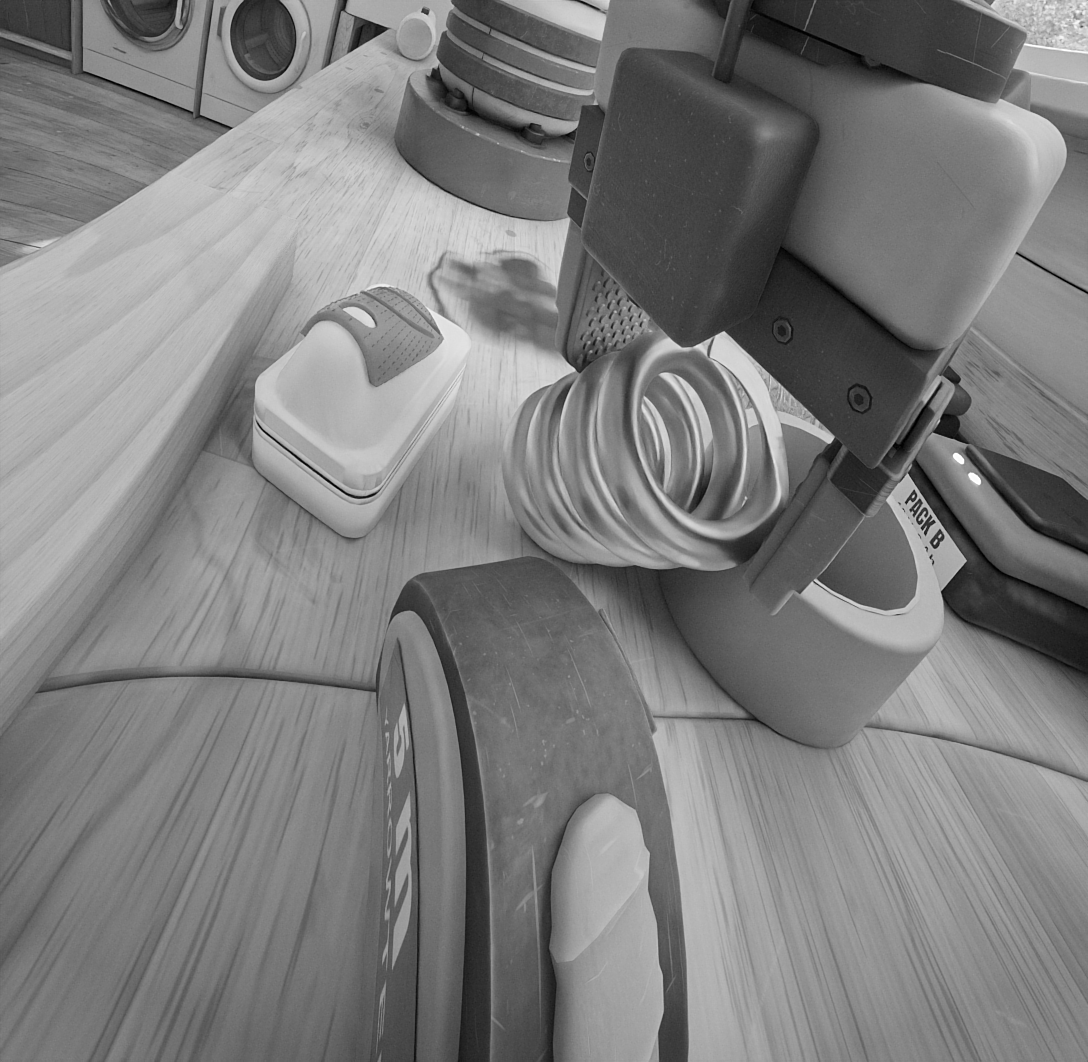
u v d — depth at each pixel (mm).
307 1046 79
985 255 62
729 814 116
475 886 55
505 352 256
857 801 130
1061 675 200
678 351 148
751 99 78
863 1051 102
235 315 156
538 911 55
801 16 74
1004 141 60
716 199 74
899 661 123
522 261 341
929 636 128
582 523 146
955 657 183
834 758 136
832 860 119
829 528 90
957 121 64
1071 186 340
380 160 383
